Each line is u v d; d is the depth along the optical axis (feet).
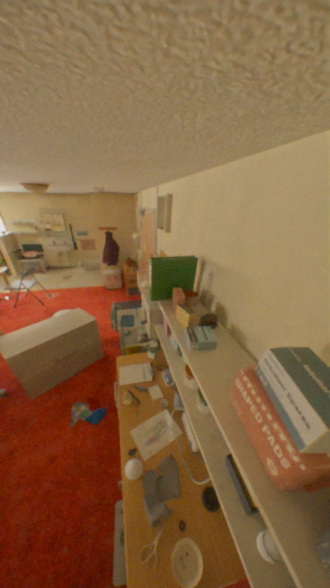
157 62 0.716
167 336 3.791
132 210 11.627
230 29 0.573
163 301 3.490
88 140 1.657
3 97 0.999
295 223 1.578
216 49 0.648
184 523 2.203
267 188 1.817
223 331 2.711
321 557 0.930
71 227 15.994
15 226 15.112
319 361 1.227
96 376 6.695
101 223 11.608
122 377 4.028
